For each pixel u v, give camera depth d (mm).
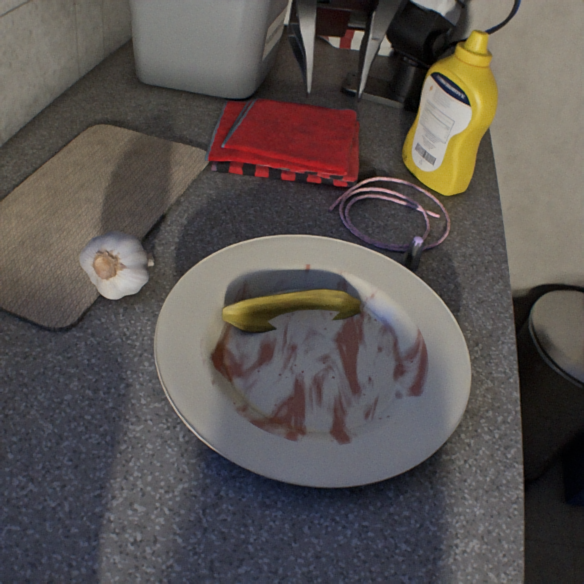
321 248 514
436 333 461
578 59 911
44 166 577
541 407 1163
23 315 434
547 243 1211
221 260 484
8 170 572
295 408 410
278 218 571
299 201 596
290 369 434
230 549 335
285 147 636
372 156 683
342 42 932
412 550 349
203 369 407
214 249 526
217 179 605
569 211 1140
